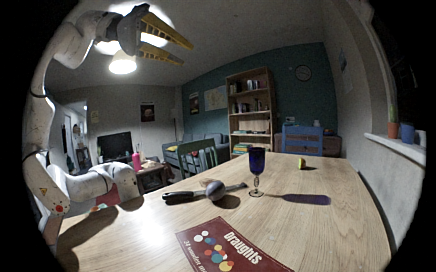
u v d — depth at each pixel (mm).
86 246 88
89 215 192
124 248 145
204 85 2870
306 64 1381
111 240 150
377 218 97
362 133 489
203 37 1354
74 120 2248
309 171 496
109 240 147
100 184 255
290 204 304
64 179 130
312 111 1517
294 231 204
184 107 3564
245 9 802
